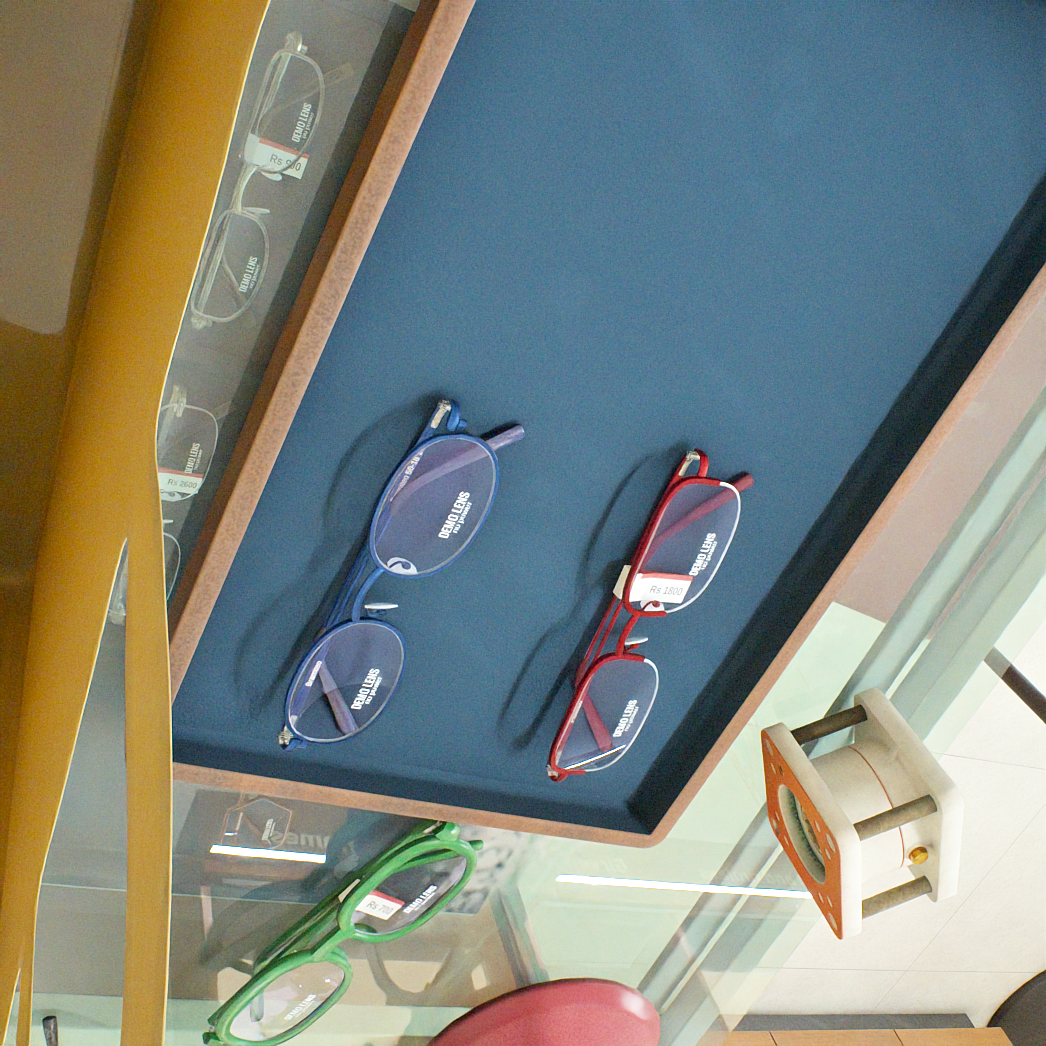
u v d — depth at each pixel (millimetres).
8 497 333
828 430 392
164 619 96
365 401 337
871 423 395
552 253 328
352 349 327
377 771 417
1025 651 1963
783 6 307
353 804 406
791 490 402
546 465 367
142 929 82
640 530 393
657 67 307
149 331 148
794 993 2385
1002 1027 2721
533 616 401
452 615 390
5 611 334
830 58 319
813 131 329
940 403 386
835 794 449
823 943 2305
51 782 167
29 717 239
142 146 229
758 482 396
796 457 394
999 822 2243
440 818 422
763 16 307
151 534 112
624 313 345
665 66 307
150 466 122
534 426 358
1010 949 2556
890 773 452
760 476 395
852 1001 2477
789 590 427
